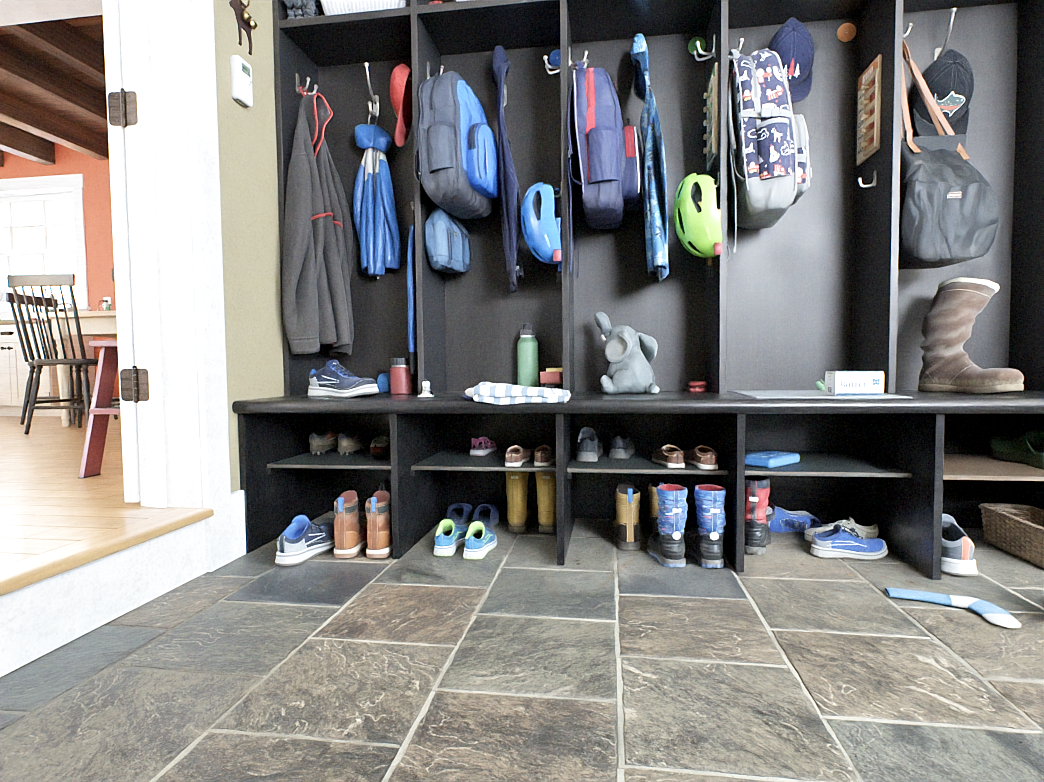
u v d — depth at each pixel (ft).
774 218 5.904
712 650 3.701
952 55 5.918
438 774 2.603
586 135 5.685
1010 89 6.099
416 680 3.393
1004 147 6.134
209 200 5.230
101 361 6.992
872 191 5.927
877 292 5.825
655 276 6.660
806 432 6.562
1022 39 5.999
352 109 7.148
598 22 6.319
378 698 3.212
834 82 6.342
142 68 5.031
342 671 3.502
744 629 3.994
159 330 5.158
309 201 6.282
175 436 5.203
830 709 3.060
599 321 6.419
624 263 6.763
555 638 3.897
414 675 3.449
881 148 5.727
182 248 5.088
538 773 2.604
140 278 5.177
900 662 3.534
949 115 6.012
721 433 5.731
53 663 3.634
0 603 3.468
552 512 6.328
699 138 6.574
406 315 7.177
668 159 6.634
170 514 4.990
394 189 7.120
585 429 6.196
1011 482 6.191
